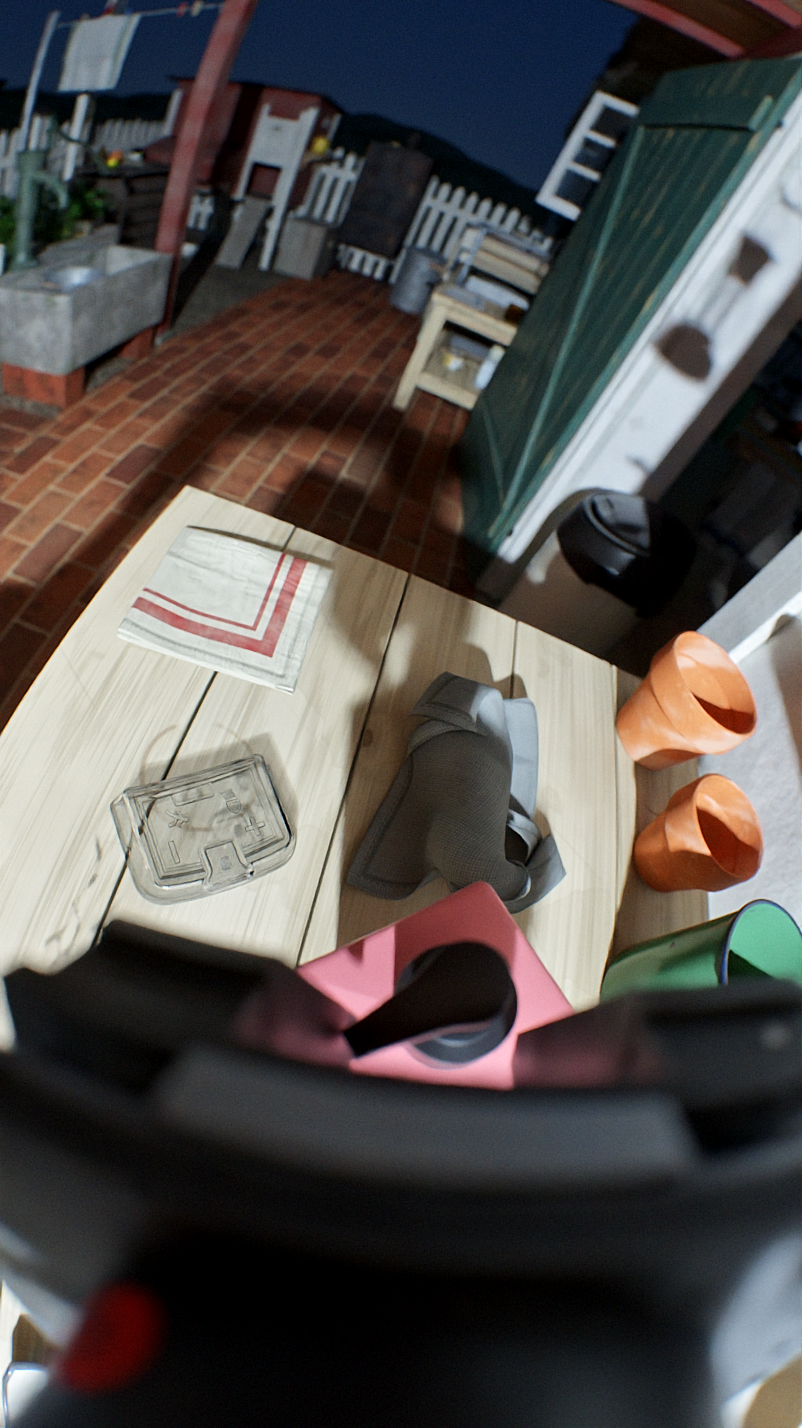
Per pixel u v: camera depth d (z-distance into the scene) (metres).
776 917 0.288
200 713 0.354
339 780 0.364
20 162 0.897
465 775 0.334
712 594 2.450
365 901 0.325
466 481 1.977
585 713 0.485
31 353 1.350
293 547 0.468
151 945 0.059
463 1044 0.120
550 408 1.368
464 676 0.456
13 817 0.269
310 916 0.315
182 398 1.816
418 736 0.356
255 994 0.054
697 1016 0.051
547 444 1.348
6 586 1.151
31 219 1.128
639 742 0.456
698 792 0.398
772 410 3.212
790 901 0.344
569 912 0.368
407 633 0.460
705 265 0.835
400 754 0.393
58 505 1.342
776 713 0.437
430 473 2.055
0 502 1.271
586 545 1.076
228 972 0.057
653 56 1.078
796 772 0.390
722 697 0.457
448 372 2.246
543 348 1.495
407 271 3.041
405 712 0.415
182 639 0.372
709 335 0.962
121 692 0.339
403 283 3.117
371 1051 0.102
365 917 0.319
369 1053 0.102
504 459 1.637
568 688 0.494
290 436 1.882
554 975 0.336
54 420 1.525
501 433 1.713
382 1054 0.140
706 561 1.839
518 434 1.563
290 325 2.511
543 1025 0.097
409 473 2.004
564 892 0.376
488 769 0.337
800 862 0.350
